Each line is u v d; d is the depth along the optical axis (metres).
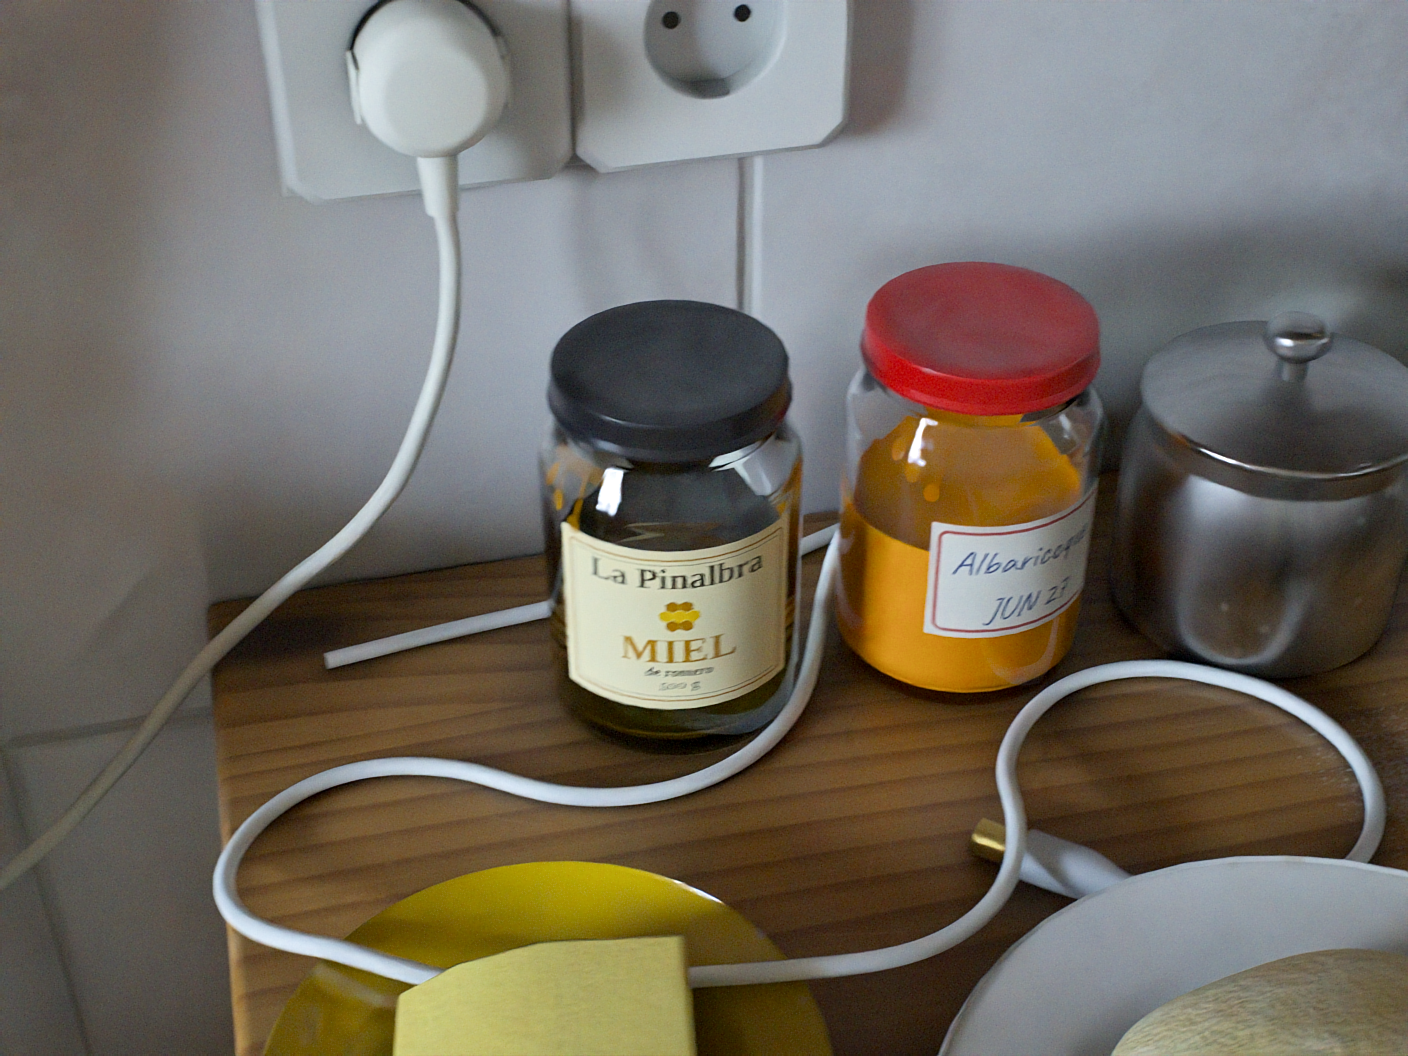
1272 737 0.591
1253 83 0.630
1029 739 0.590
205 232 0.574
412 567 0.660
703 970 0.494
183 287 0.582
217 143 0.559
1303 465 0.566
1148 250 0.657
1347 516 0.574
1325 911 0.514
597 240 0.606
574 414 0.530
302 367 0.607
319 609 0.641
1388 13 0.627
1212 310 0.678
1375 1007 0.437
